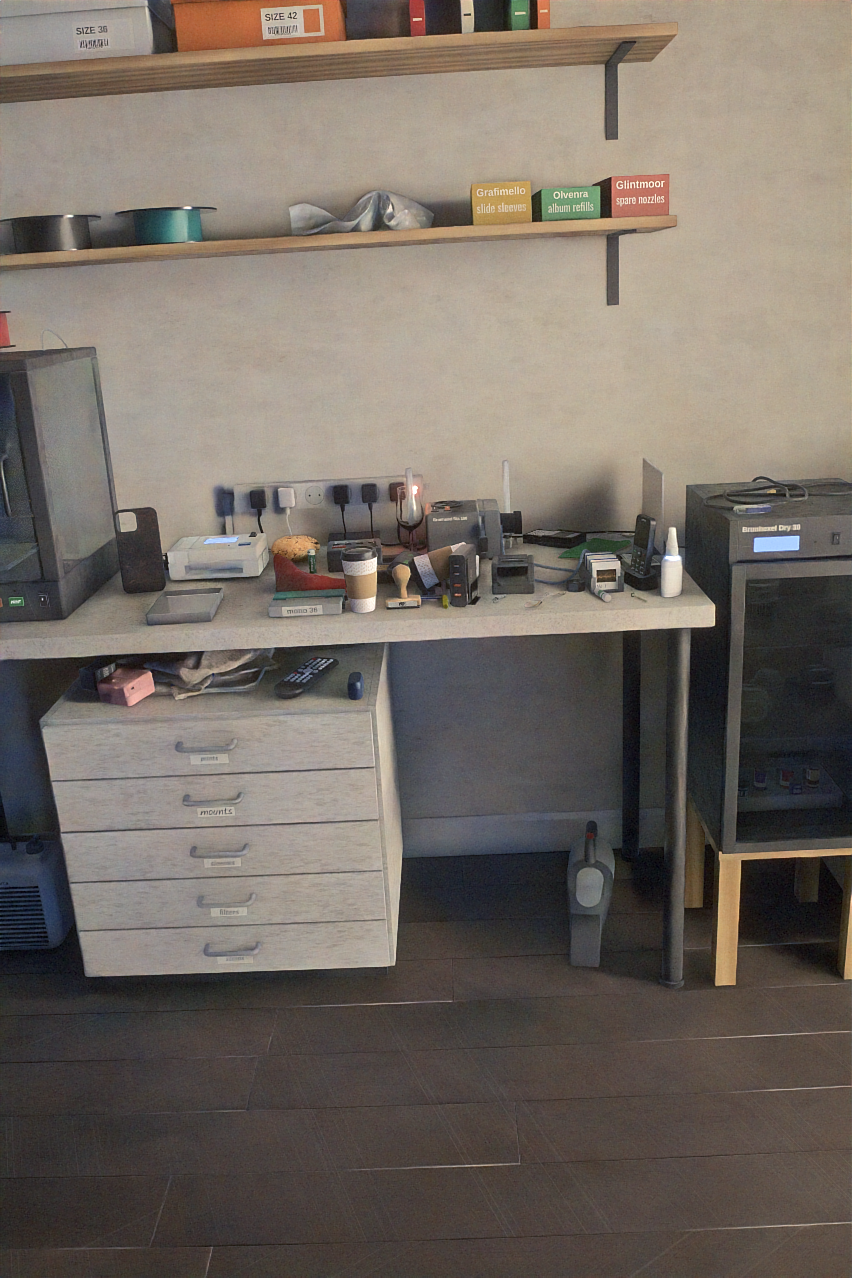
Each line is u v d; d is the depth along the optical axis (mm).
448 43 1894
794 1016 2006
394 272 2250
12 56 1932
